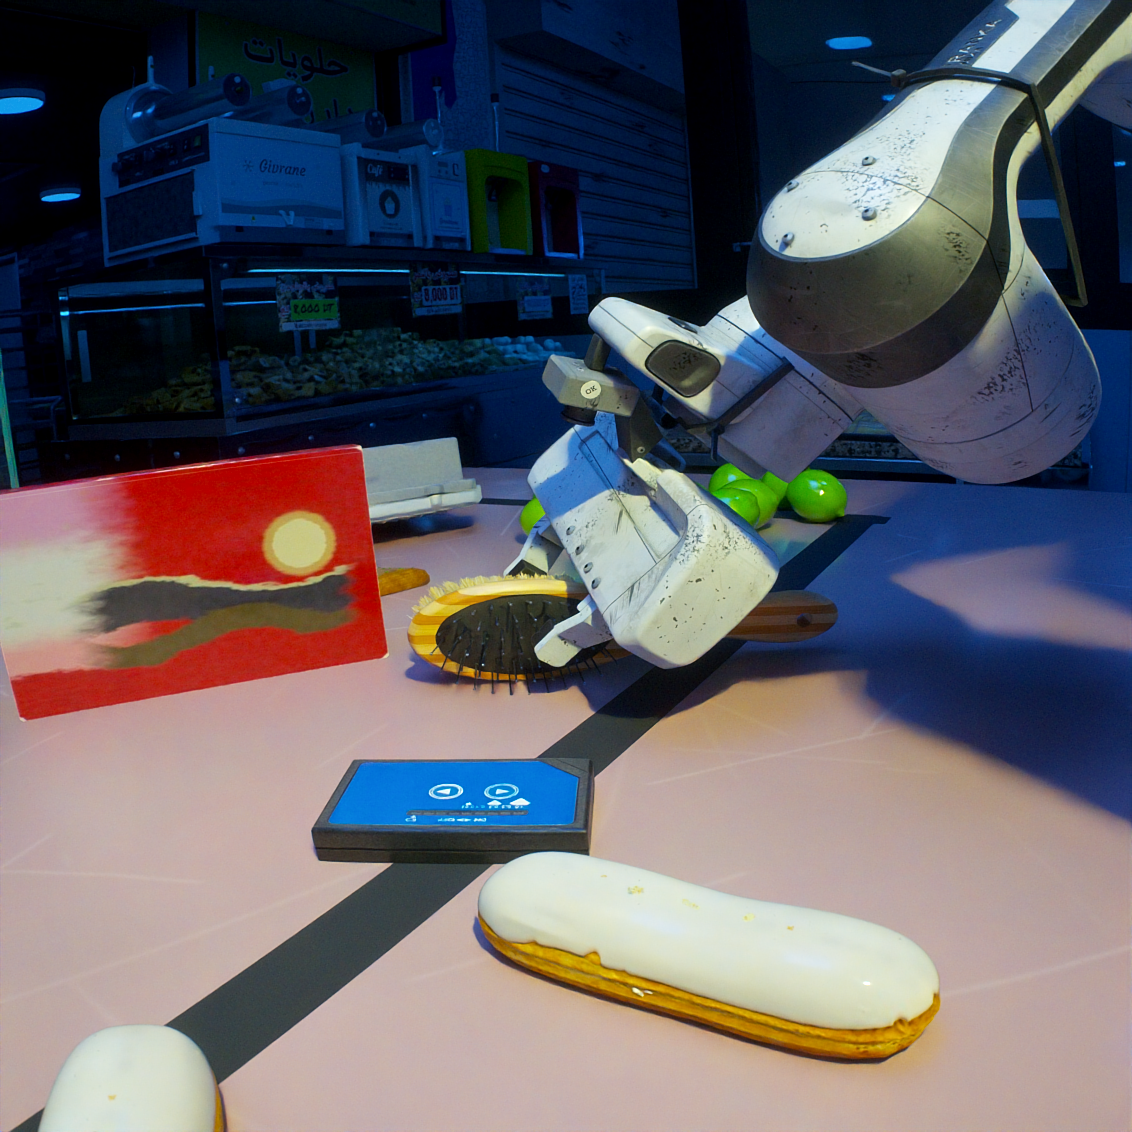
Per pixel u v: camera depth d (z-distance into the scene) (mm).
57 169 4293
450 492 887
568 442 558
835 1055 224
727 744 434
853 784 386
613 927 254
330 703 508
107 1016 252
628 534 458
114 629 505
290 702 511
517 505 1050
